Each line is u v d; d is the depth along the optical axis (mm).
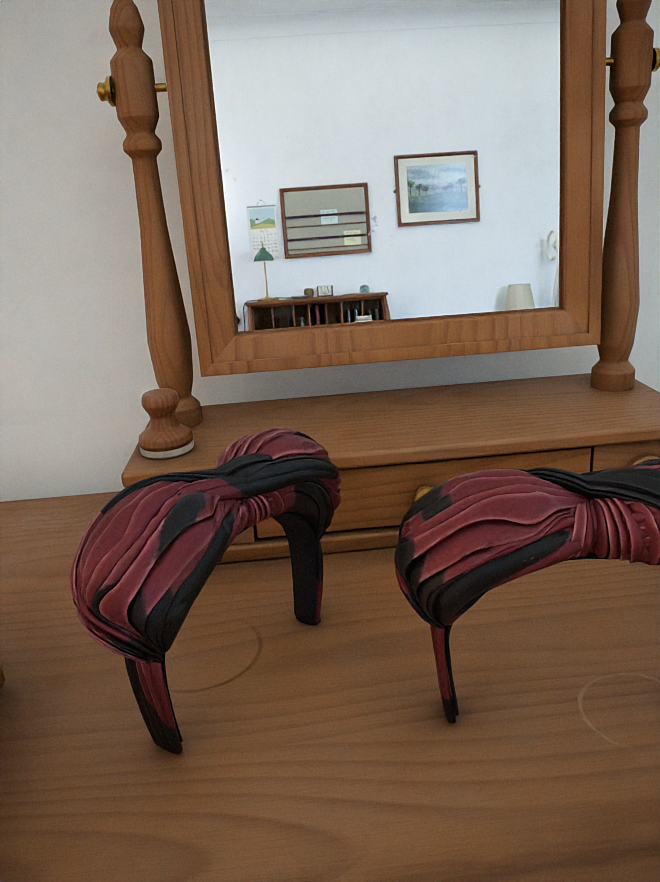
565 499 336
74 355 697
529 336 611
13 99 618
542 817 326
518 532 323
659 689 400
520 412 604
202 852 321
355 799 343
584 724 379
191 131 549
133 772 368
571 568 527
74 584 341
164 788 357
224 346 595
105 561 327
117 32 524
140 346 699
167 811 343
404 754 369
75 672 449
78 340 692
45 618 510
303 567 471
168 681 436
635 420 567
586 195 583
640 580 506
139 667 355
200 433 607
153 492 348
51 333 688
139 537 331
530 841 315
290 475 398
